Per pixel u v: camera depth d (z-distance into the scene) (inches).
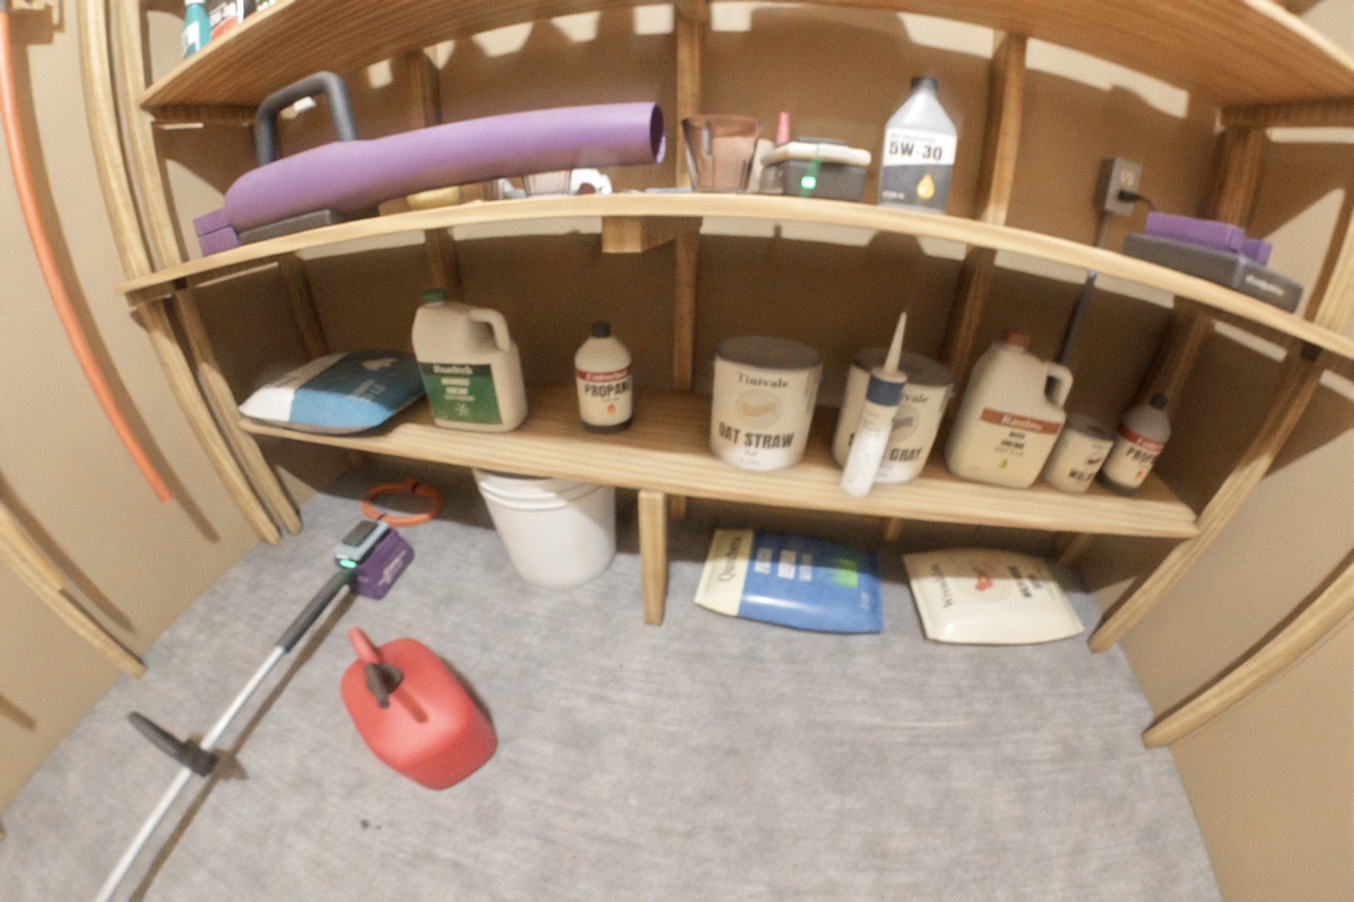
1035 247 11.37
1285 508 15.08
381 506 49.13
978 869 16.36
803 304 35.27
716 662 32.69
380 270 40.93
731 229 33.02
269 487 39.66
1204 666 18.81
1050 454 26.32
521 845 19.98
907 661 31.41
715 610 37.35
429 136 16.76
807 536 40.91
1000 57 19.42
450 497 51.10
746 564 37.91
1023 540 42.72
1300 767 8.19
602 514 36.81
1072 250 10.99
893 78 23.55
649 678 31.49
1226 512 18.33
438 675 24.08
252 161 32.31
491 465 29.69
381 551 36.75
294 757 22.48
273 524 43.90
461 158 16.97
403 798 21.63
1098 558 34.66
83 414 22.02
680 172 28.90
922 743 25.03
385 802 21.14
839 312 34.94
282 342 42.72
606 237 15.29
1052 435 23.18
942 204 20.79
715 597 35.97
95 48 12.05
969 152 25.17
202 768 15.72
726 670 32.01
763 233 32.68
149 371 27.77
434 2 18.05
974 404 25.04
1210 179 18.76
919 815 20.45
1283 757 9.63
